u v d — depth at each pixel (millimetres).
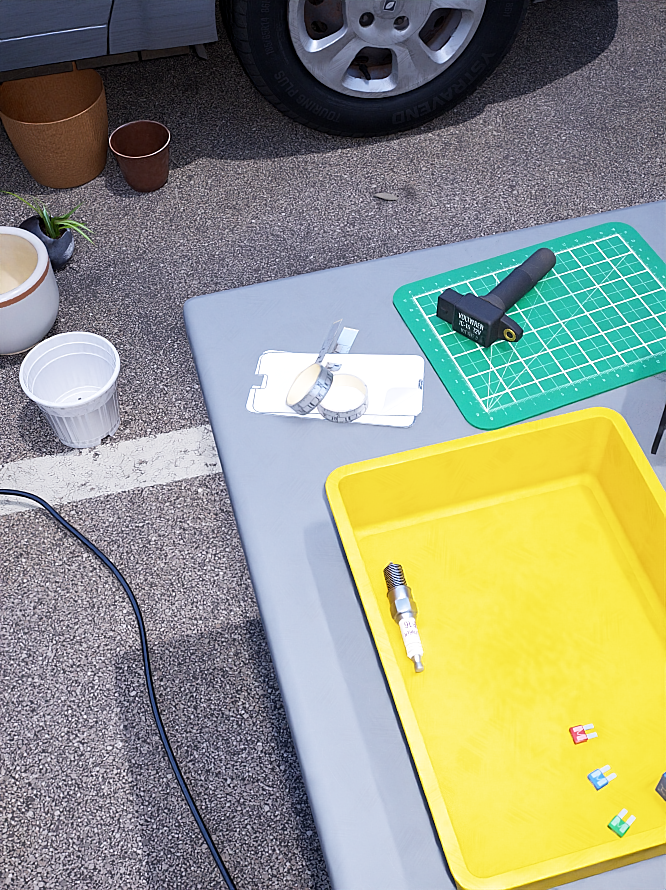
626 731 720
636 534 793
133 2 1958
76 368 1865
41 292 1882
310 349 944
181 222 2182
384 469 780
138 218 2194
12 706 1556
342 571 808
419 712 734
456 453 788
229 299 985
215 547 1710
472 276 988
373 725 733
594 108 2368
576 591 786
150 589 1667
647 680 742
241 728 1525
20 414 1889
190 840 1432
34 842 1436
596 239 1013
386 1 2084
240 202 2213
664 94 2392
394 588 774
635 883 665
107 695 1562
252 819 1446
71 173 2221
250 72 2128
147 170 2186
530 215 2161
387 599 787
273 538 827
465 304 921
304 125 2246
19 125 2120
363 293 984
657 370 912
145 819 1451
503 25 2176
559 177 2229
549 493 839
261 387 919
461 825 686
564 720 727
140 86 2473
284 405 903
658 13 2590
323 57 2134
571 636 764
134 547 1715
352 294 984
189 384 1918
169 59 2535
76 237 2165
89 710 1549
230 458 877
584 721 726
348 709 741
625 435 787
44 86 2268
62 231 2104
